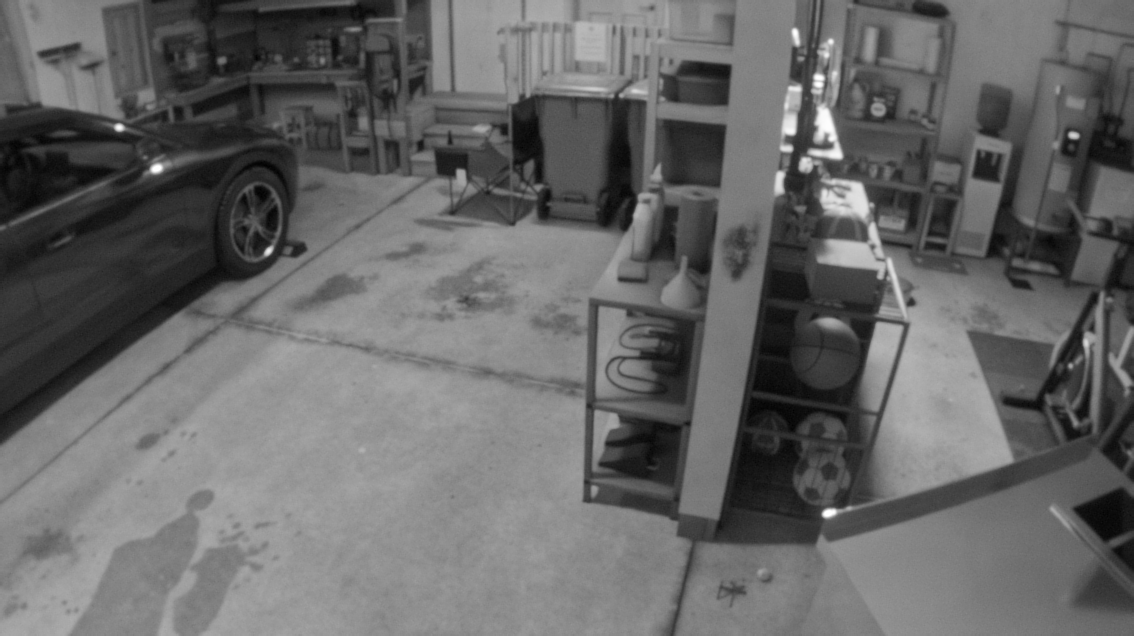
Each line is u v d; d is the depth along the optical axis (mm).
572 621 2145
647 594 2249
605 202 5030
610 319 3939
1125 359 3328
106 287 3138
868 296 2011
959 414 3129
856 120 4654
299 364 3456
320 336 3710
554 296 4175
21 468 2545
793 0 1544
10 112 2660
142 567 2172
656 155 4782
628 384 2506
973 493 1471
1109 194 4155
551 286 4292
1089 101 3855
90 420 2914
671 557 2399
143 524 2367
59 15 4682
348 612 2125
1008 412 3116
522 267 4528
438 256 4666
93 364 3353
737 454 2332
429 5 6580
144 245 3354
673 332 2840
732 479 2390
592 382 2360
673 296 2140
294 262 4566
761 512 2436
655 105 2603
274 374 3365
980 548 1313
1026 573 1230
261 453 2822
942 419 3098
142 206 3279
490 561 2370
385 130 6022
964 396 3264
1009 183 4844
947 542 1340
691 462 2303
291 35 7195
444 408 3170
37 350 2723
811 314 2348
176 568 2197
